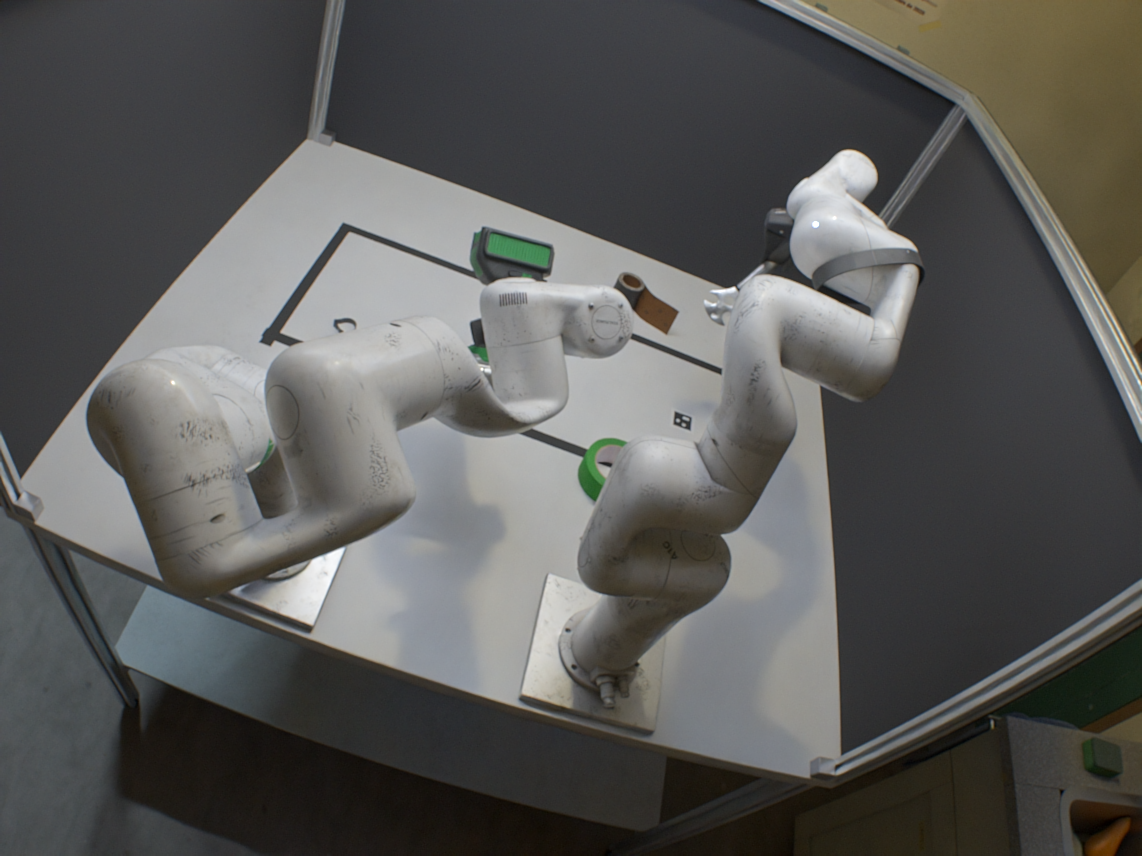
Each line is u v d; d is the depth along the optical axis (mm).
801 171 1518
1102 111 1658
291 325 1247
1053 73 1627
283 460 498
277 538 478
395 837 1554
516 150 1594
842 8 1645
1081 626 681
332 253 1395
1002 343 1038
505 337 700
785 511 1358
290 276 1320
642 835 1525
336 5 1371
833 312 706
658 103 1466
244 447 622
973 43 1629
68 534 877
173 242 1156
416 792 1641
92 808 1334
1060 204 1880
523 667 998
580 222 1701
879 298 745
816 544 1330
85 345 977
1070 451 827
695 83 1422
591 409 1359
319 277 1343
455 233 1558
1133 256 1932
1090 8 1483
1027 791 1123
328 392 480
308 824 1504
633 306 1559
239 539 475
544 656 1002
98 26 717
